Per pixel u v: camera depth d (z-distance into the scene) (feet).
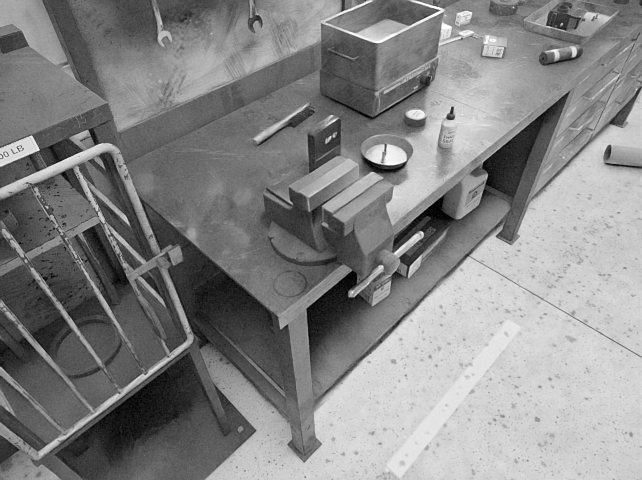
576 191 8.521
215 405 4.947
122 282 4.557
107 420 5.682
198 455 5.371
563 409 5.697
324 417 5.689
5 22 3.331
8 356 4.063
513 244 7.633
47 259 3.951
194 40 4.345
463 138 4.629
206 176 4.290
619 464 5.247
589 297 6.859
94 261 3.981
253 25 4.735
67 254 4.066
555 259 7.387
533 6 7.003
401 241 6.444
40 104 2.469
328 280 3.459
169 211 3.964
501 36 6.285
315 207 3.110
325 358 5.499
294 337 3.617
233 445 5.440
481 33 6.367
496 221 7.056
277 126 4.719
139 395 5.898
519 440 5.451
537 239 7.700
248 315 5.951
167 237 4.989
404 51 4.654
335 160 3.300
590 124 7.788
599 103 7.479
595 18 6.587
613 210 8.147
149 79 4.214
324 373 5.365
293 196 3.123
